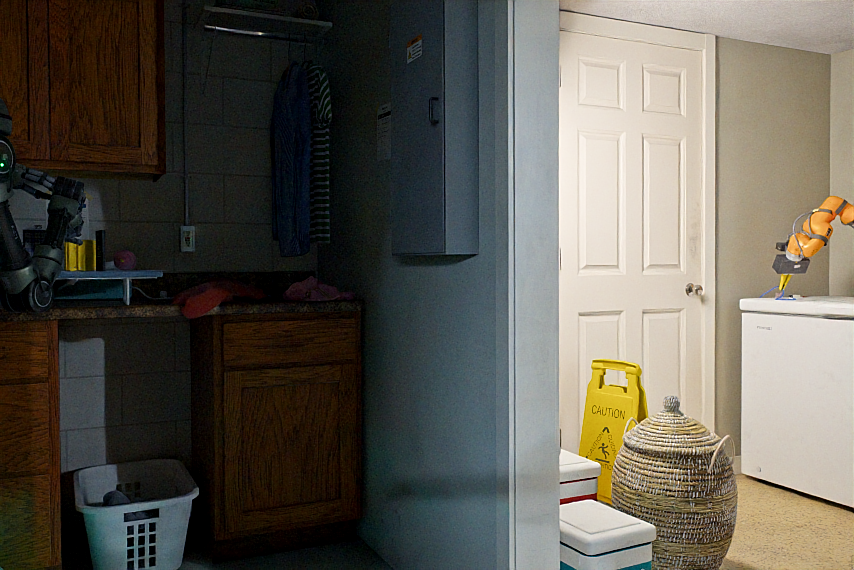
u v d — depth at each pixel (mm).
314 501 2721
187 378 3132
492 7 1949
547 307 1905
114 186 3004
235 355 2588
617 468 2518
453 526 2189
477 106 2019
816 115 3953
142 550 2593
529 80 1872
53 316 2345
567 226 3309
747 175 3754
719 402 3701
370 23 2738
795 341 3372
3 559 2306
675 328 3579
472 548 2086
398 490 2559
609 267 3420
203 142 3144
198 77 3131
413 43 2145
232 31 2888
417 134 2129
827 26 3515
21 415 2320
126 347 3032
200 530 2945
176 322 3113
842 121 3935
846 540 2851
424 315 2351
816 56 3946
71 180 2187
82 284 2805
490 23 1959
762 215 3802
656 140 3525
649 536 2188
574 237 3325
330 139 3178
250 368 2631
